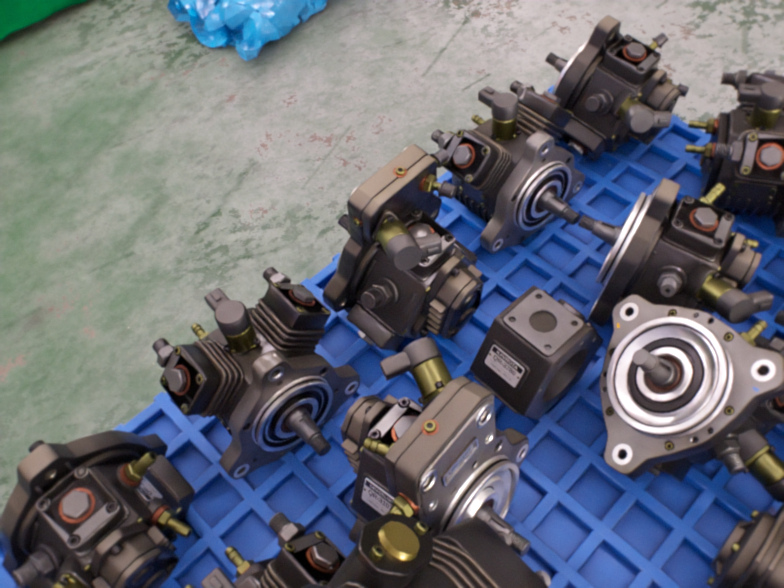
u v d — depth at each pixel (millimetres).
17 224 1071
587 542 630
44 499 544
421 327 706
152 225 1054
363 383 736
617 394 622
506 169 760
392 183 632
